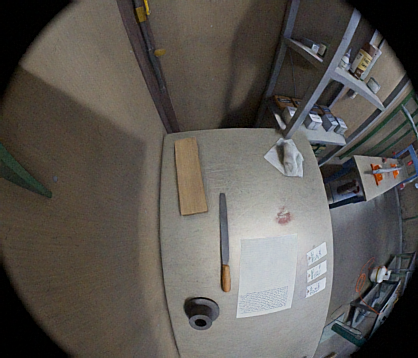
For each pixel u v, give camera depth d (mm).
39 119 60
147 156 432
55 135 94
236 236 445
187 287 384
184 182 473
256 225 454
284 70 514
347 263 988
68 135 119
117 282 183
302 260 393
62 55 52
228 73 573
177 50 425
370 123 339
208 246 436
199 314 283
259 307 340
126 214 281
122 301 170
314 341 194
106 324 96
